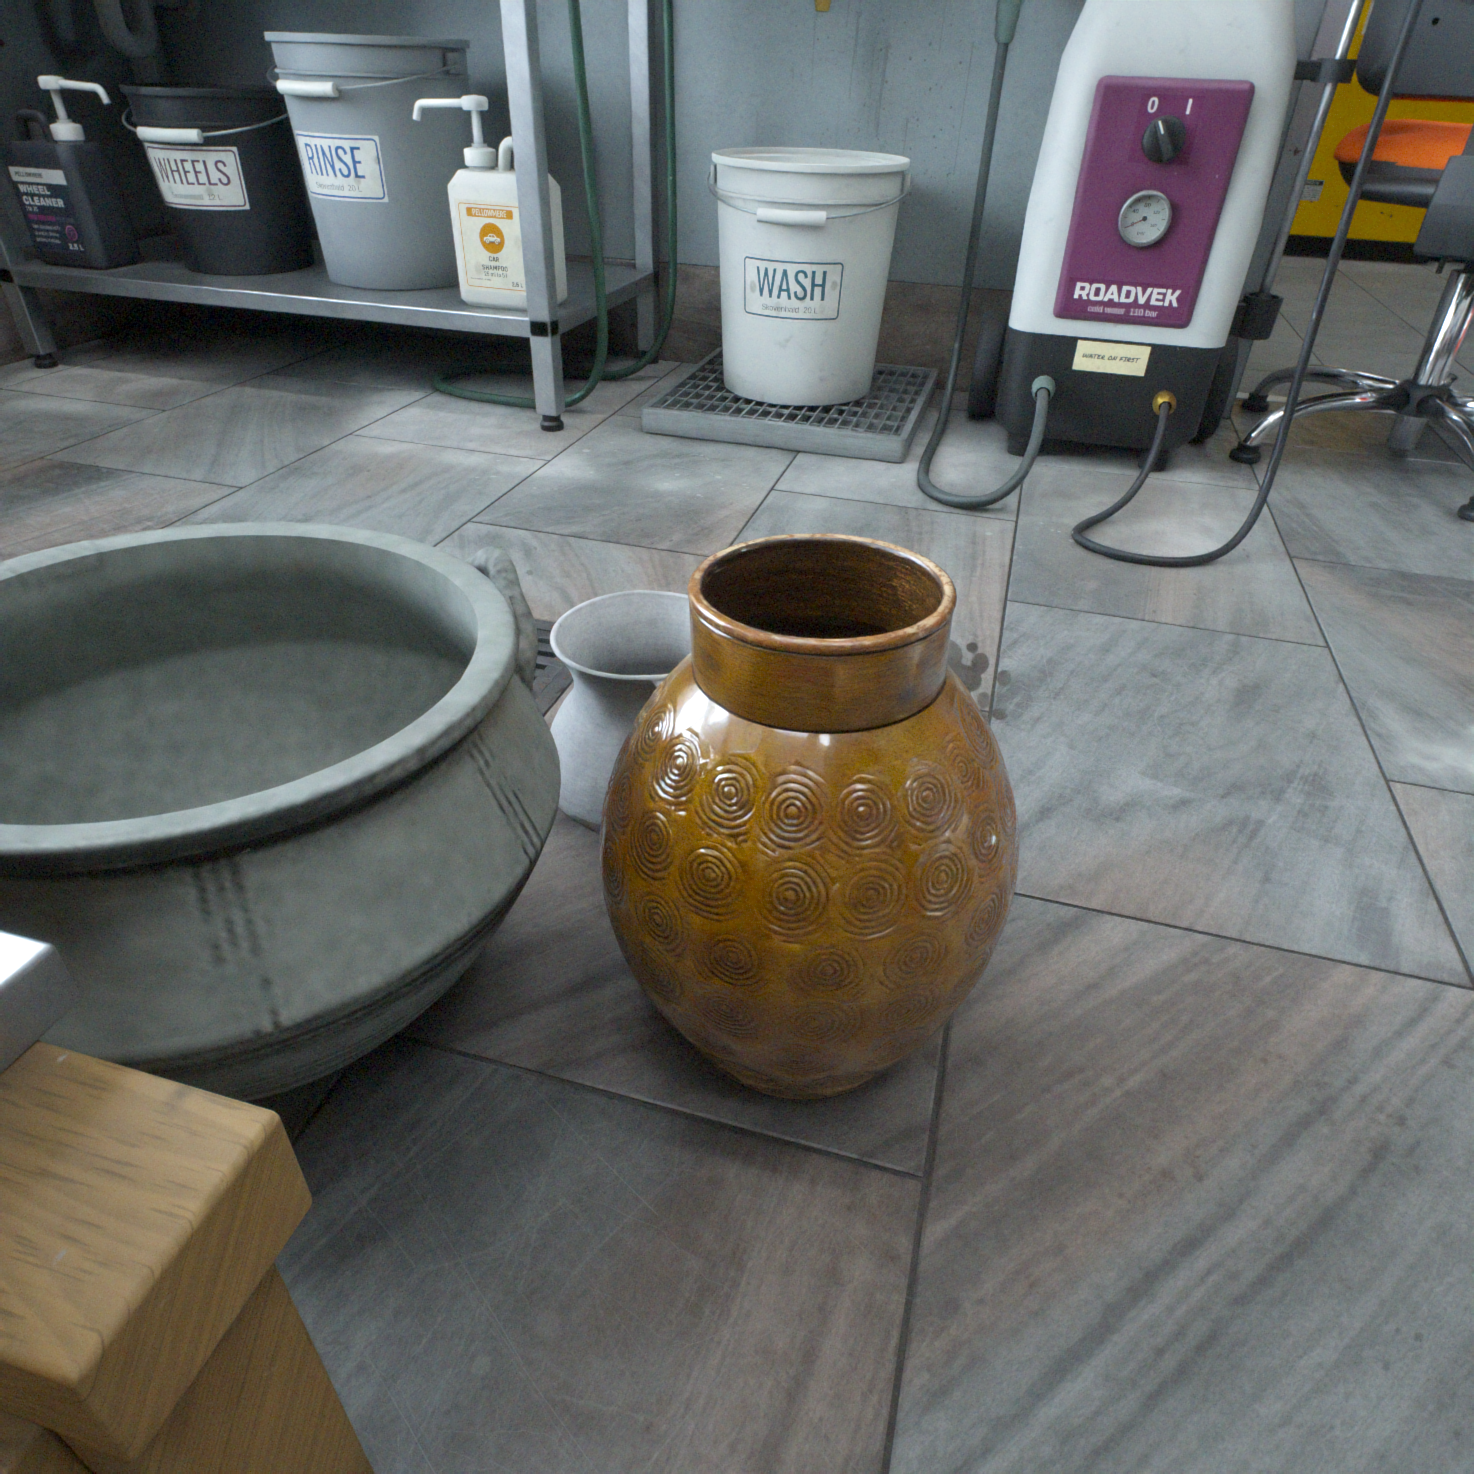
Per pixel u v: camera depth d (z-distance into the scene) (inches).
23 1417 9.40
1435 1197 21.37
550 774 21.16
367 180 60.34
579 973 25.86
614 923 20.85
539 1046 23.93
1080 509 54.14
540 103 53.12
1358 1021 25.30
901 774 17.65
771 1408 17.66
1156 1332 18.92
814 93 65.48
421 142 60.18
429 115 59.76
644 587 44.70
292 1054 16.88
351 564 23.57
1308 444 64.92
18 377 69.00
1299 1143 22.35
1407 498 57.06
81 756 24.05
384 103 58.17
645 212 70.72
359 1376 17.89
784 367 62.08
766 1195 20.96
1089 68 49.77
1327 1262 20.13
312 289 63.95
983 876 18.79
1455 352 59.19
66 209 64.97
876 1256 19.96
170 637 24.68
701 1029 20.00
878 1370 18.22
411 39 56.90
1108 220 51.99
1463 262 132.54
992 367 63.43
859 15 62.50
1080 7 59.30
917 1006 19.16
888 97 64.47
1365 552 50.39
